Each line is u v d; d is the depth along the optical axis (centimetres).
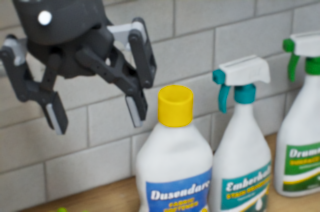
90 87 146.7
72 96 145.9
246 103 138.5
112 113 151.0
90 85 146.5
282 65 163.6
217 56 155.8
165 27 148.3
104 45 84.6
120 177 158.0
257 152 143.4
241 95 138.0
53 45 85.5
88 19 81.9
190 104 128.7
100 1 83.4
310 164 152.1
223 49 155.7
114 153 155.0
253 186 145.2
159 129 131.0
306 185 154.0
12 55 87.1
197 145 132.3
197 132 132.6
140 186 133.8
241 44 157.1
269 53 160.9
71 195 155.0
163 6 146.3
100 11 83.2
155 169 131.1
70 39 81.9
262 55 160.4
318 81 146.5
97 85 147.1
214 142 164.3
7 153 145.0
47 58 86.5
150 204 134.3
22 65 89.0
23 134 144.8
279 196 155.3
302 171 152.3
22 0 80.0
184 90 130.2
